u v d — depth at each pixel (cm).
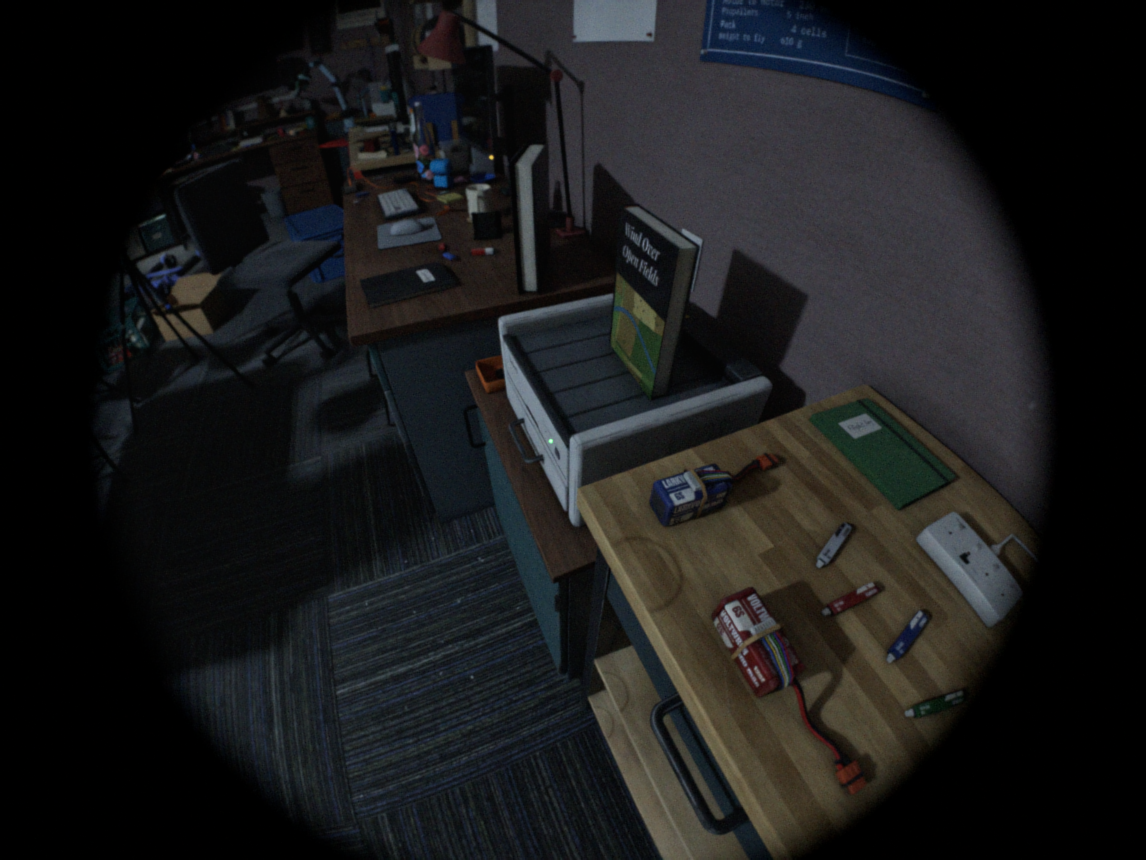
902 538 39.4
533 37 122.2
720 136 70.3
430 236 126.4
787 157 59.7
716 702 29.6
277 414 177.2
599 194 115.5
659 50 76.0
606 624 61.1
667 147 84.0
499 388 92.0
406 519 140.8
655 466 46.1
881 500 42.9
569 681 106.1
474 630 115.2
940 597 34.7
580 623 80.8
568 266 111.6
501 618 117.8
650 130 87.1
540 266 98.3
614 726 85.5
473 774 90.1
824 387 66.5
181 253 329.5
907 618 33.5
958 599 34.4
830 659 31.5
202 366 203.4
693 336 72.9
